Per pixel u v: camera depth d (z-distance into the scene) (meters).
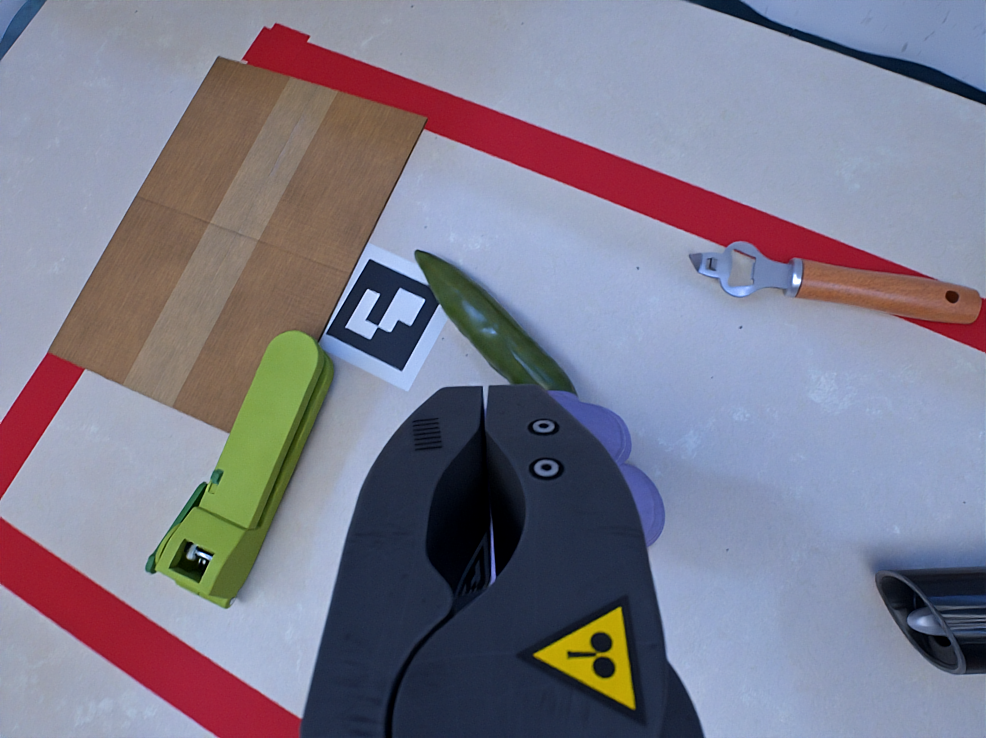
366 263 0.500
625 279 0.476
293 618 0.438
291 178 0.522
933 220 0.464
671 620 0.414
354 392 0.475
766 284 0.451
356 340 0.484
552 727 0.101
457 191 0.508
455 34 0.547
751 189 0.484
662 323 0.465
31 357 0.509
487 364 0.470
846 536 0.416
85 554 0.464
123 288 0.512
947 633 0.344
